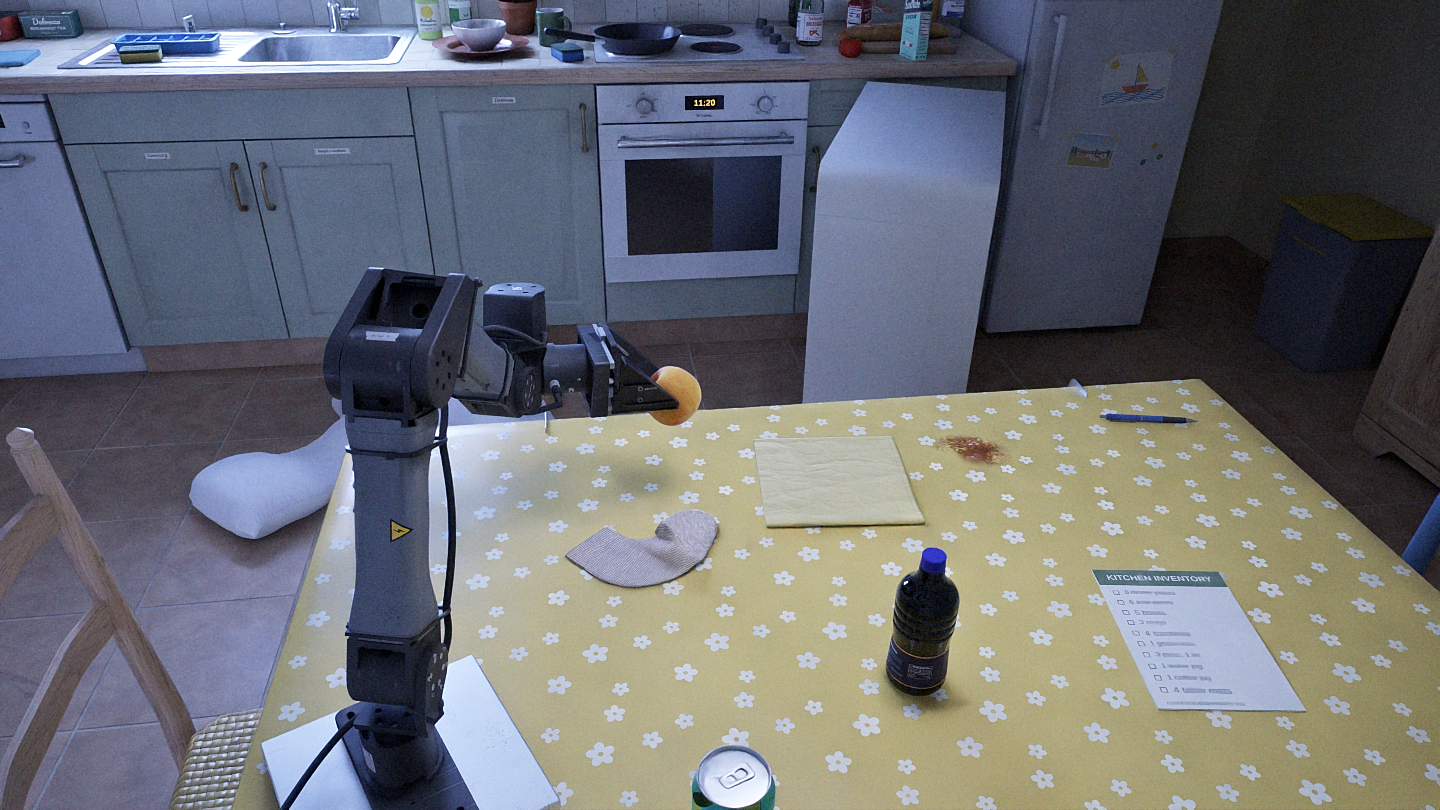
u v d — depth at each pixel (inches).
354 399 30.59
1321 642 42.34
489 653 40.97
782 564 46.10
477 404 40.42
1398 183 122.58
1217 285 146.55
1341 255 115.82
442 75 102.86
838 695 39.36
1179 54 112.61
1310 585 45.47
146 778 69.97
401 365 30.10
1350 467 106.07
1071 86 112.71
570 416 112.20
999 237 122.25
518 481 51.37
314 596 43.72
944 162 82.78
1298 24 137.72
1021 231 121.28
